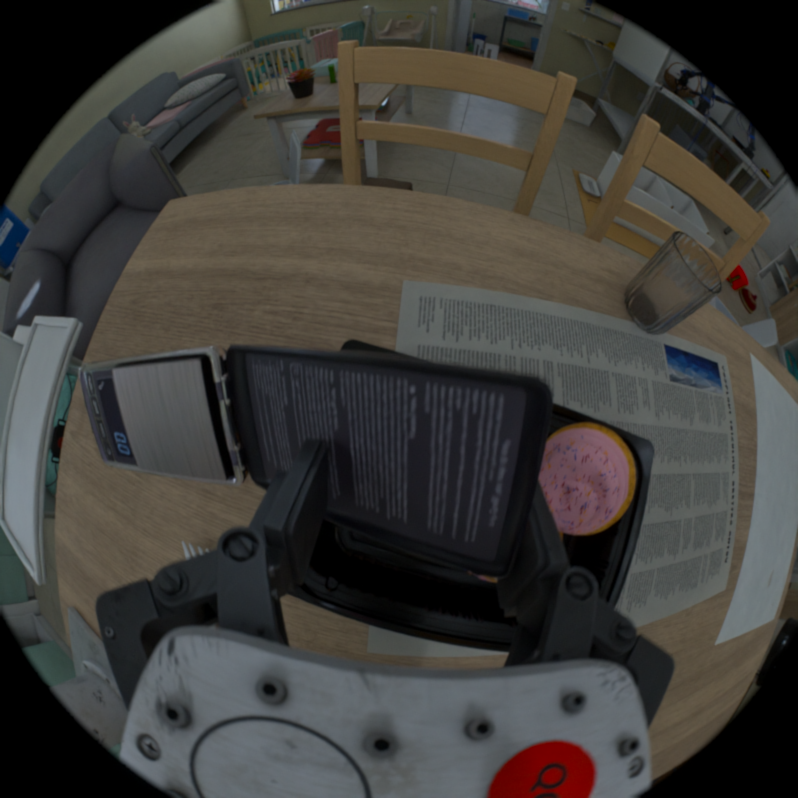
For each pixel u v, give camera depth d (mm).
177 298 257
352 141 482
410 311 252
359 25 1338
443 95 1551
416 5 1088
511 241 273
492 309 254
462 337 247
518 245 272
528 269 266
